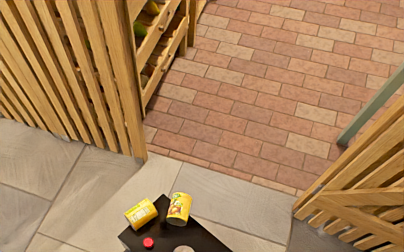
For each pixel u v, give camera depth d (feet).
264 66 5.454
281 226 4.247
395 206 3.022
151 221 3.117
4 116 5.188
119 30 2.536
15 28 2.982
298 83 5.269
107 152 4.823
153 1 4.347
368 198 2.987
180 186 4.542
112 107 3.599
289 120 4.963
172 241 3.026
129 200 4.477
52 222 4.380
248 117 5.011
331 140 4.785
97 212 4.418
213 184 4.539
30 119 4.710
